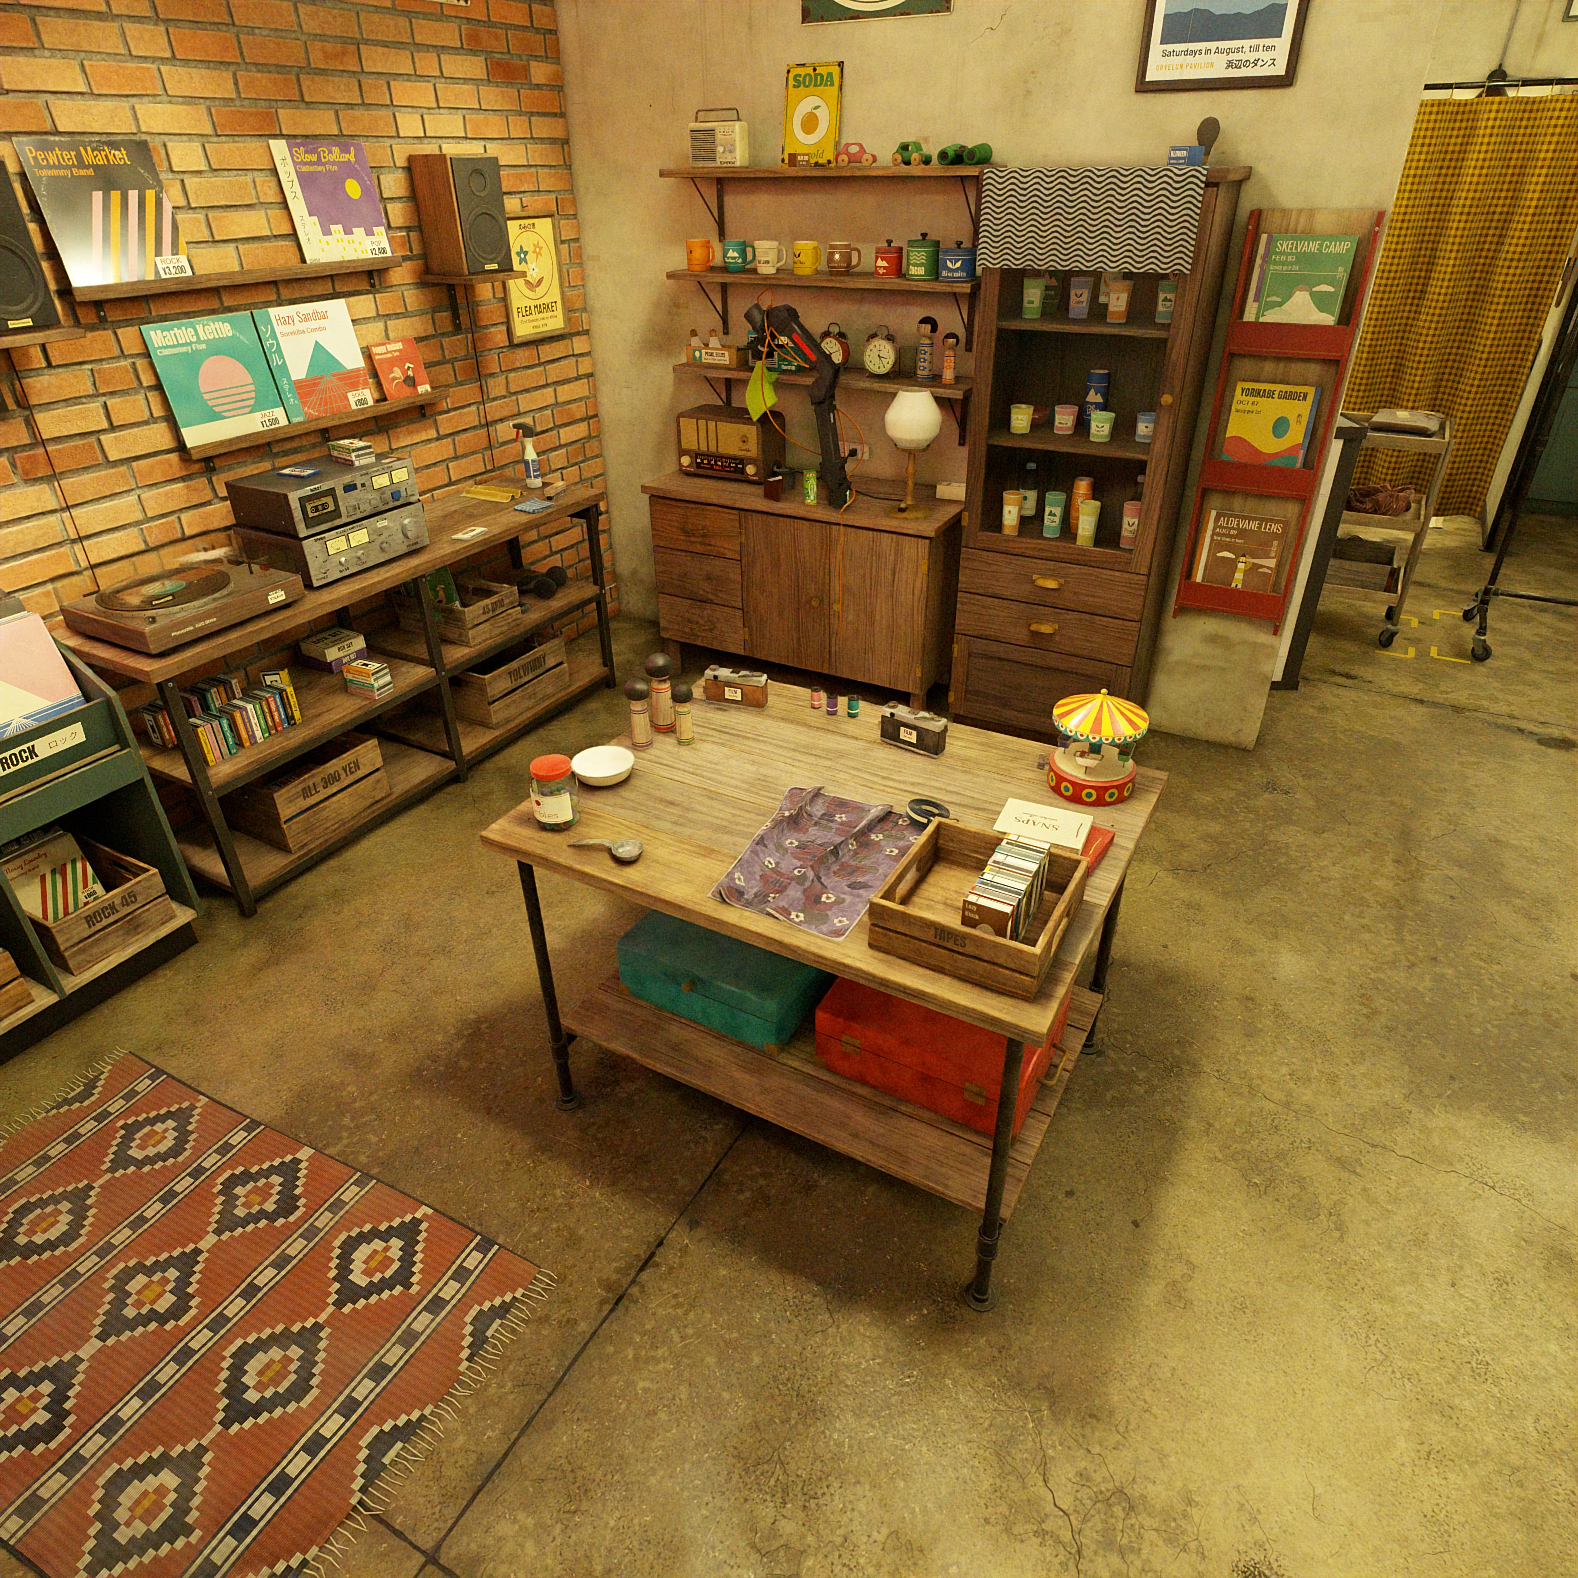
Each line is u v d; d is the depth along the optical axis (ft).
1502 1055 7.623
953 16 9.673
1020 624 10.930
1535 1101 7.251
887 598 11.236
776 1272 6.210
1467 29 17.370
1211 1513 5.080
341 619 10.844
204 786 8.508
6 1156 6.993
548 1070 7.616
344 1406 5.554
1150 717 11.960
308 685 10.127
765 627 12.232
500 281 11.750
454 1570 4.914
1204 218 8.453
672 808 6.286
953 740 6.974
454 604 11.580
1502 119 14.629
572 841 5.962
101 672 8.966
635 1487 5.212
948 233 10.584
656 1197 6.670
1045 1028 4.660
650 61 11.258
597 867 5.769
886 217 10.809
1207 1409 5.501
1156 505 9.689
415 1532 5.053
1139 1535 5.003
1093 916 5.342
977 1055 6.178
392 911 9.264
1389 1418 5.450
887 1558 4.934
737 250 11.219
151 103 8.248
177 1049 7.846
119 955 8.200
